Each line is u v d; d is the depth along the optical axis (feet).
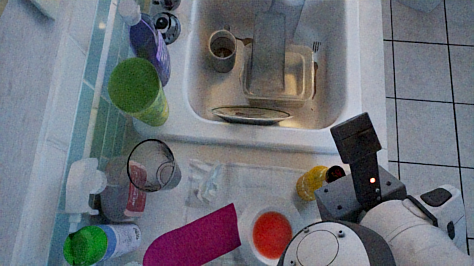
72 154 1.705
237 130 2.341
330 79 2.779
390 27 5.891
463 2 5.985
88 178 1.533
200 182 2.315
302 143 2.309
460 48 5.765
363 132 1.110
